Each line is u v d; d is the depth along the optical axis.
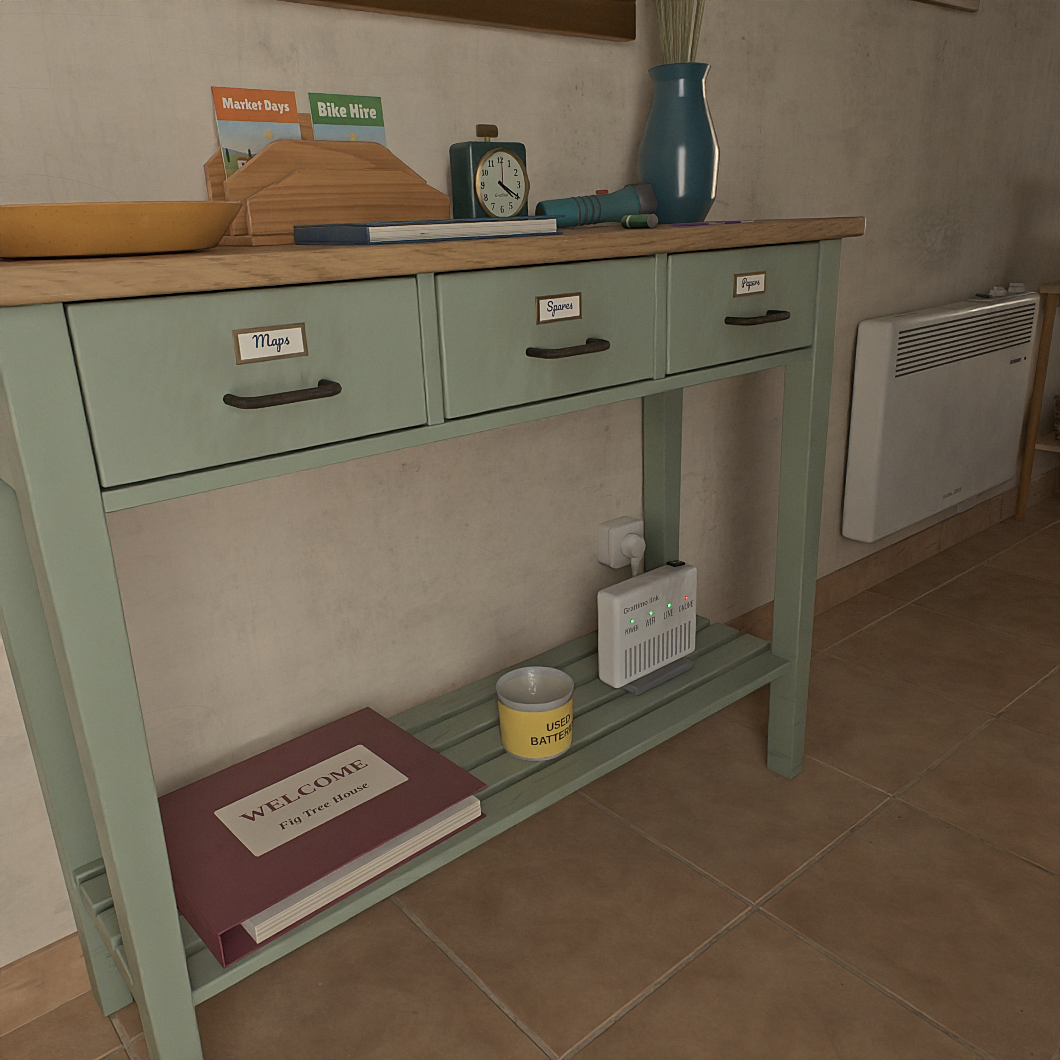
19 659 0.886
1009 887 1.169
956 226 1.982
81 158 0.878
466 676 1.351
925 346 1.817
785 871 1.210
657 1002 1.019
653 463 1.458
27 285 0.575
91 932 0.997
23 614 0.879
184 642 1.054
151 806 0.729
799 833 1.281
